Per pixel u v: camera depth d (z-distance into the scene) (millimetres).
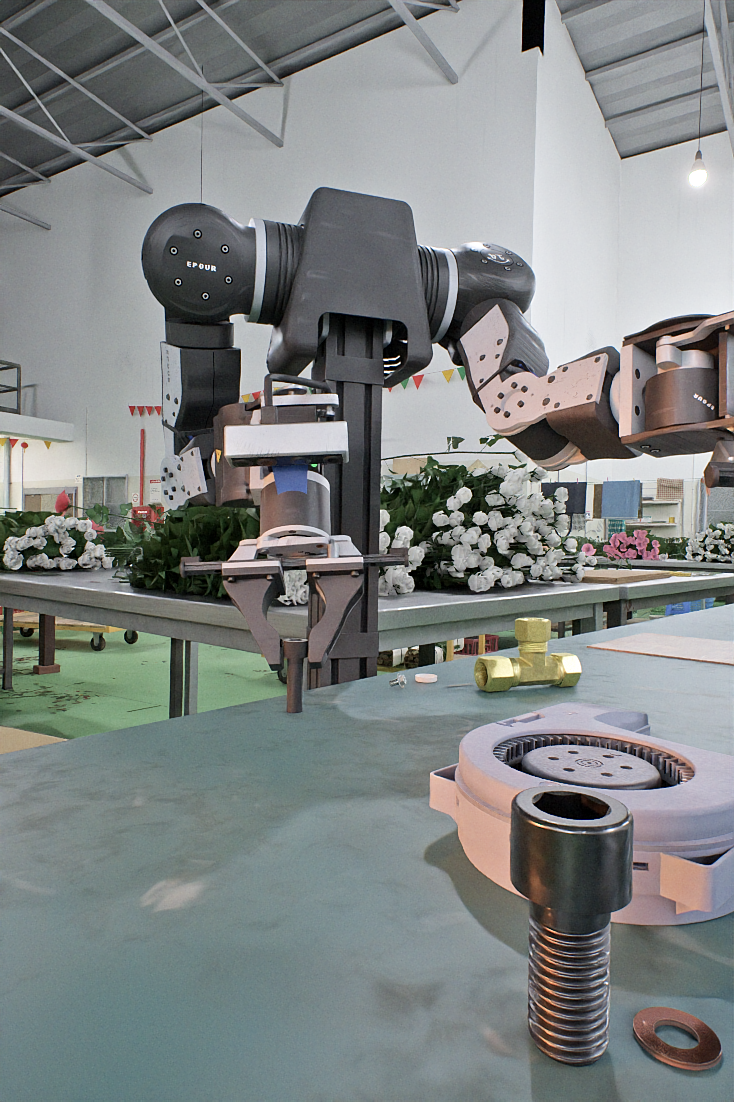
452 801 294
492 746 306
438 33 9767
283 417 572
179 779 367
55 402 14401
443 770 310
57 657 5149
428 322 710
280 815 321
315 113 10890
